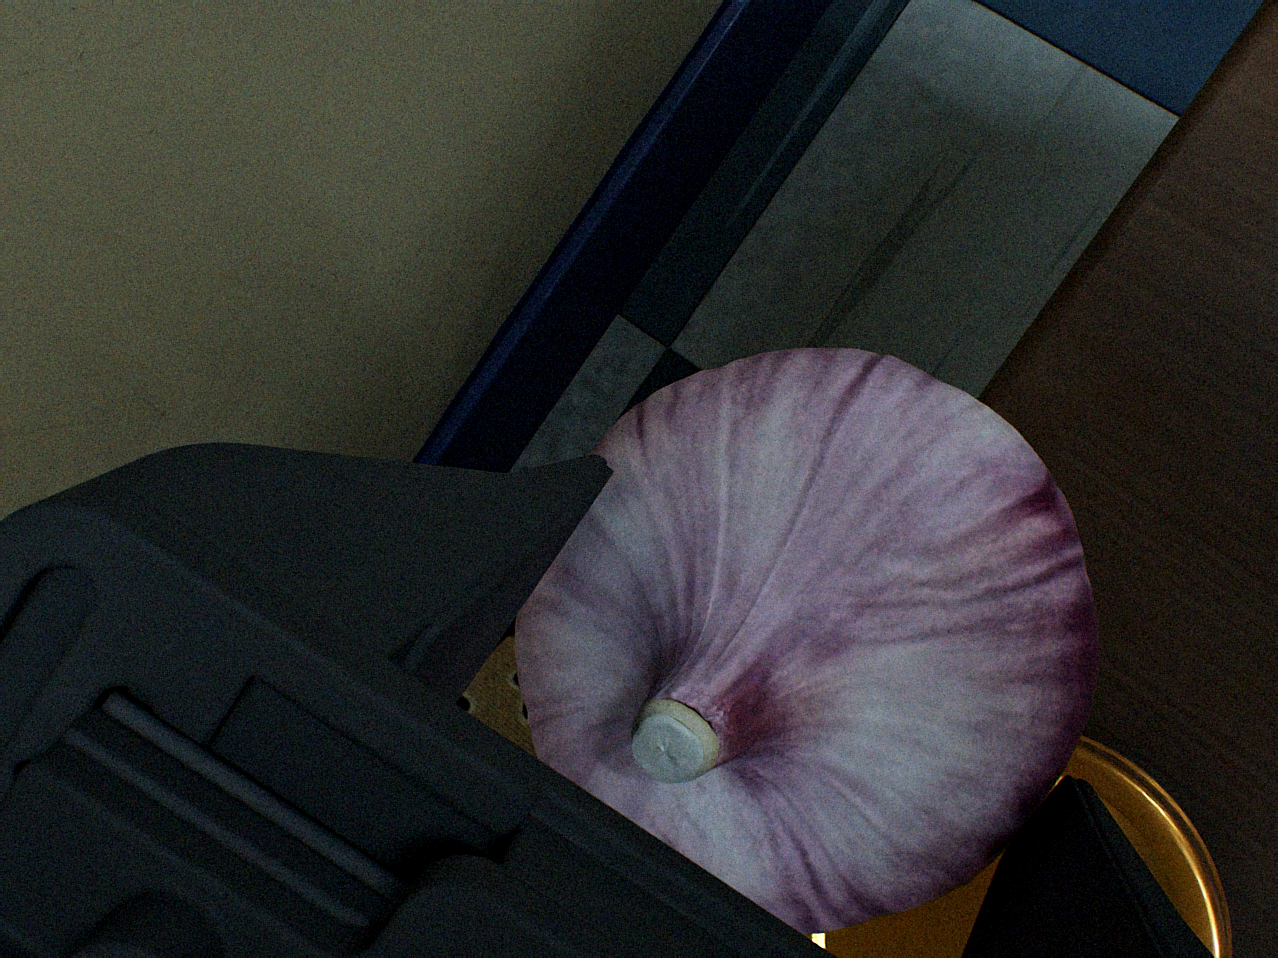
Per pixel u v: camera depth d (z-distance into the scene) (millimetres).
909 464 162
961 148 1080
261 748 91
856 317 1092
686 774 143
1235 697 289
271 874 81
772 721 151
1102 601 298
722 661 149
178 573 87
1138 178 305
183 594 87
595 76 961
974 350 1064
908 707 157
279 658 87
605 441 179
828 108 1113
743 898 92
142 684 88
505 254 1002
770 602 155
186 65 696
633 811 166
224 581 88
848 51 1112
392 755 88
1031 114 1067
